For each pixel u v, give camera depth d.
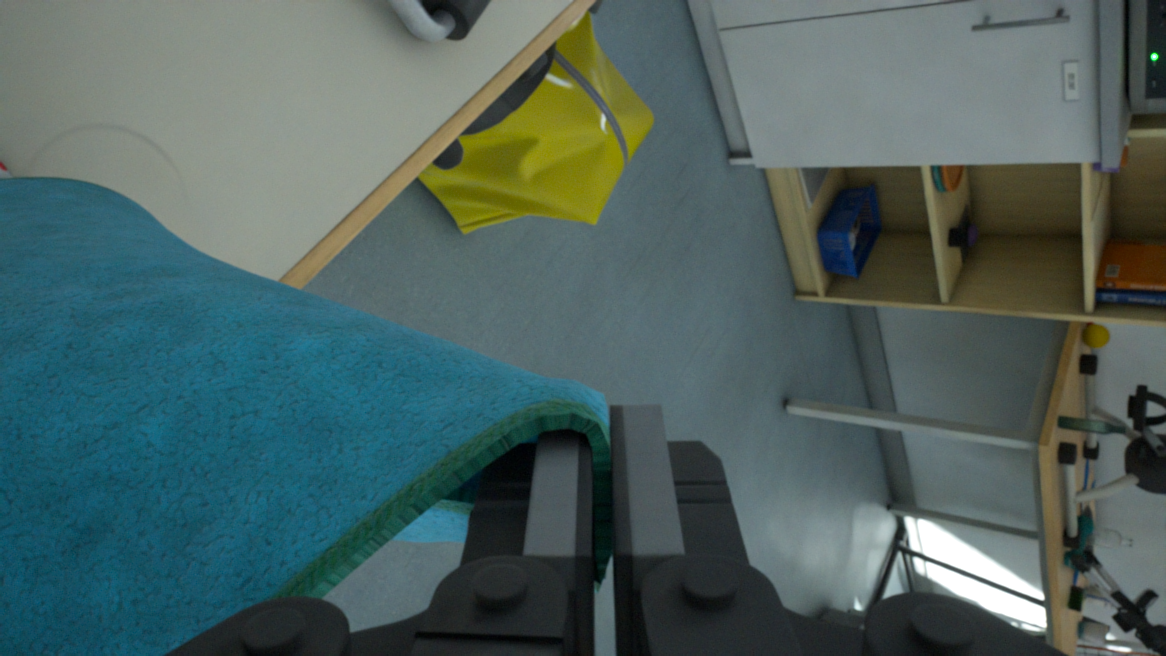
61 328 0.131
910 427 2.530
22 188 0.259
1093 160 1.844
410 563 1.541
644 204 2.040
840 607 3.339
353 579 1.442
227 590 0.106
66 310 0.134
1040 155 1.894
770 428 2.699
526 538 0.090
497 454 0.105
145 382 0.123
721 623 0.075
